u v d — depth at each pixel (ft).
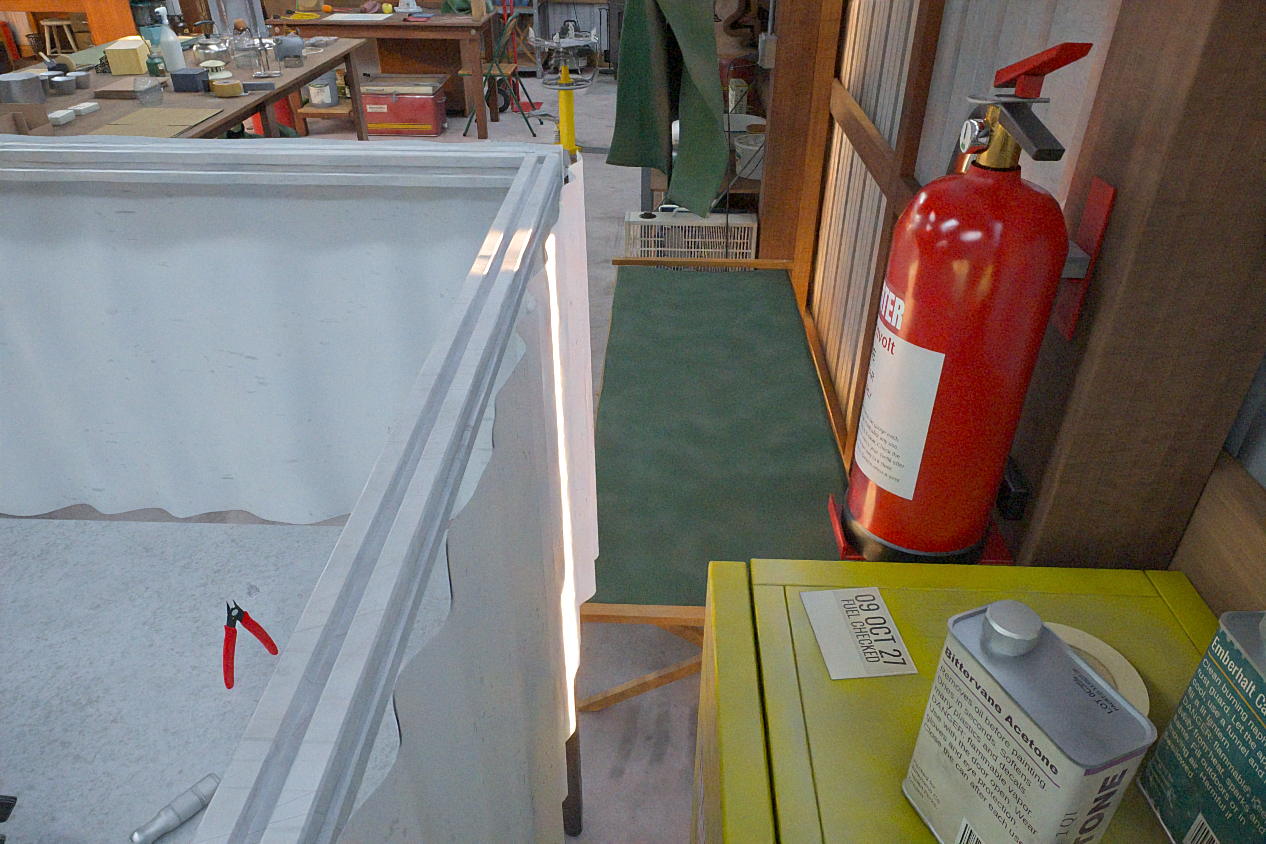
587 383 3.878
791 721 2.252
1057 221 2.321
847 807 2.046
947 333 2.420
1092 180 2.478
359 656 1.246
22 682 3.752
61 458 4.630
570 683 3.397
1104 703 1.625
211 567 4.373
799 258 11.193
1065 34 4.486
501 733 1.903
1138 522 2.735
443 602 4.172
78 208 3.794
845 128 9.395
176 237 3.874
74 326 4.169
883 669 2.394
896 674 2.381
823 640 2.484
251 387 4.239
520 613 2.244
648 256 11.778
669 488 6.959
